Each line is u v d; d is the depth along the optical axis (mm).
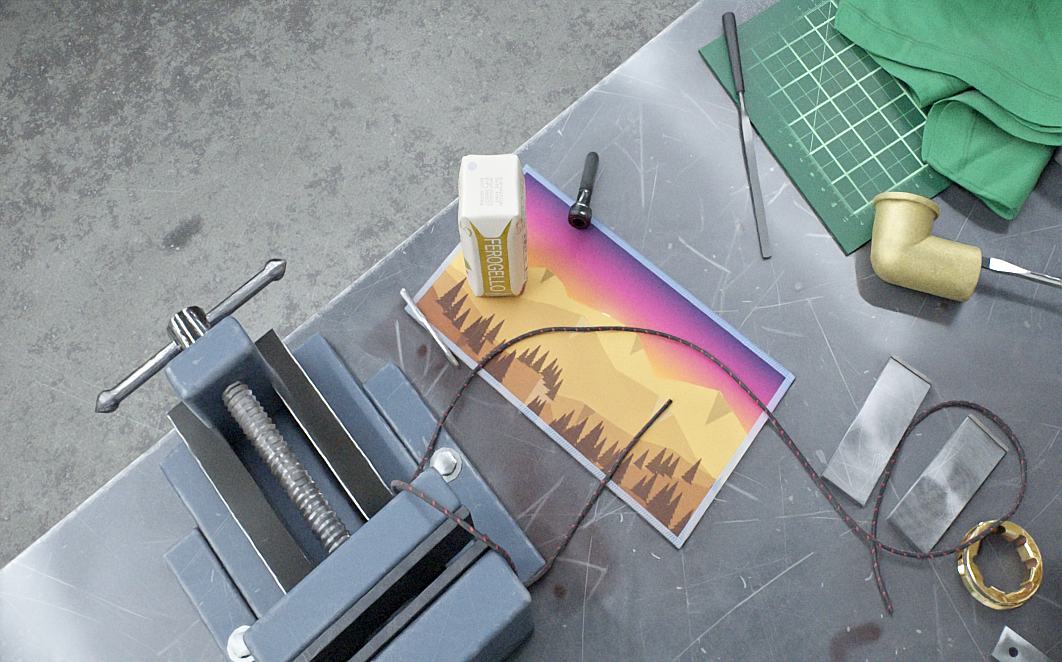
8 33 1814
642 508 619
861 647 593
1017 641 590
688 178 704
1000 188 682
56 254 1659
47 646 591
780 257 683
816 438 638
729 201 698
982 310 670
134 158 1724
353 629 510
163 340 1607
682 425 638
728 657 591
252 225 1680
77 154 1727
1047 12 719
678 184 702
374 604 506
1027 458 634
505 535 605
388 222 1683
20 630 594
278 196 1700
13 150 1729
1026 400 647
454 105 1765
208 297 1633
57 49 1803
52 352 1599
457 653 496
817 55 738
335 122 1752
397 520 519
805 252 684
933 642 594
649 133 717
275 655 495
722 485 627
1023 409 645
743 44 741
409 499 523
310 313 1624
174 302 1630
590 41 1814
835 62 736
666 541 614
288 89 1775
